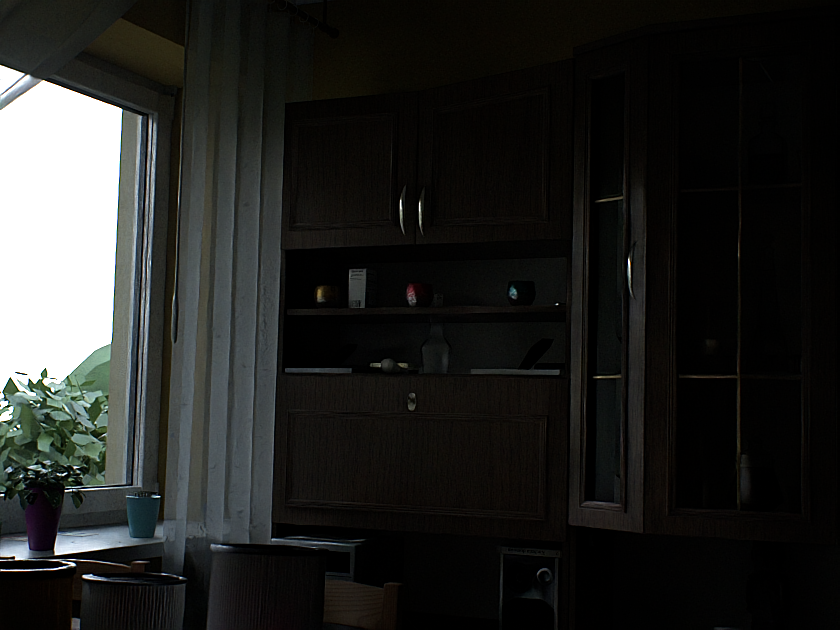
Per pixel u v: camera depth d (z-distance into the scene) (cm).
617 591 351.0
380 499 344.0
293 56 411.0
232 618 208.5
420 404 341.4
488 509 330.9
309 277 376.9
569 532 323.5
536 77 335.5
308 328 376.1
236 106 342.2
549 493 324.4
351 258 380.2
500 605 335.4
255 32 353.9
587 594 330.5
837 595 327.2
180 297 394.8
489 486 331.3
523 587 333.6
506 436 330.5
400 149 350.4
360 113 356.6
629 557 350.4
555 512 323.3
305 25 410.1
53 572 226.4
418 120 349.4
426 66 390.7
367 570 348.1
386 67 396.4
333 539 348.2
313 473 353.2
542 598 330.6
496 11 382.4
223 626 209.1
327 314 359.0
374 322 383.9
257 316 408.4
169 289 396.8
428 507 337.7
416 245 348.0
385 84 396.1
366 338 389.8
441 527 335.9
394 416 344.2
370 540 355.4
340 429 350.8
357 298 362.7
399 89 393.9
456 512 334.0
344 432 350.2
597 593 338.4
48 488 294.4
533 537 325.2
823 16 294.6
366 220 352.8
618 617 350.3
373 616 238.8
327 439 352.2
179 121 400.6
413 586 376.3
